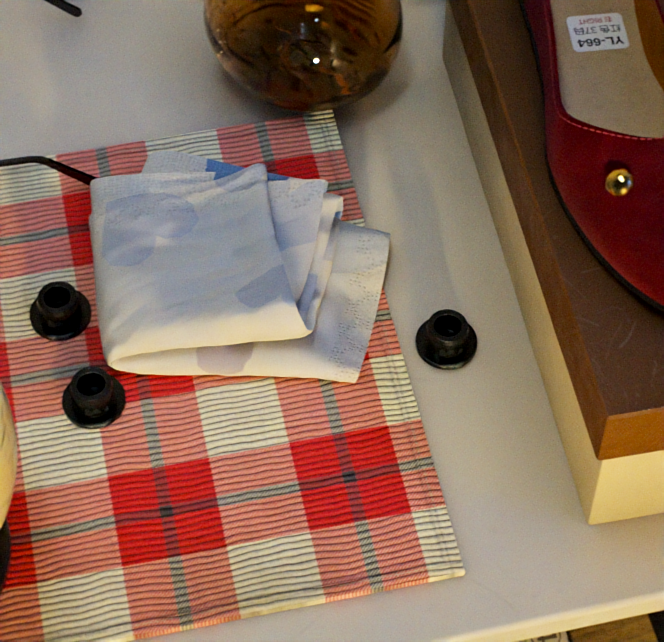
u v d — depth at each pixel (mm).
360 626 780
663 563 798
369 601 787
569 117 779
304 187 892
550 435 838
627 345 751
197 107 960
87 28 996
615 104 822
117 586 788
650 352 749
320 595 785
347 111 958
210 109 959
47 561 795
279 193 894
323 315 867
